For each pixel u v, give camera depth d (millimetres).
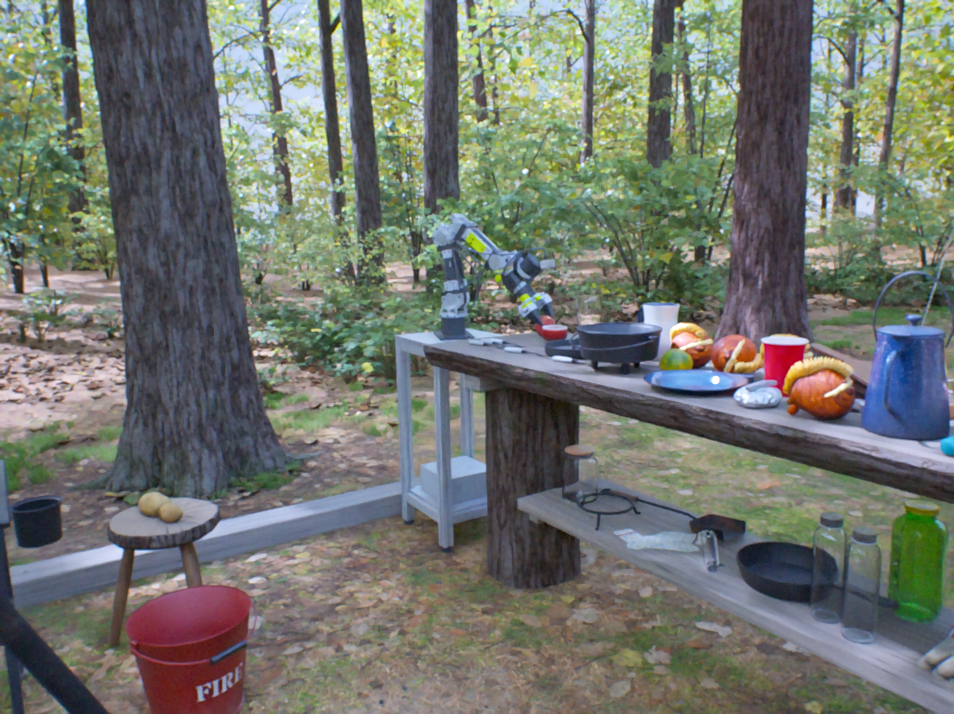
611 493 2164
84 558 2465
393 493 3027
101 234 17079
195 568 2056
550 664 1952
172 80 3100
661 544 1903
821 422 1365
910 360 1229
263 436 3531
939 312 9398
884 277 11667
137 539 1960
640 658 1968
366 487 3364
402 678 1903
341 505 2904
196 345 3273
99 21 3017
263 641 2092
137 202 3134
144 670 1669
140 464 3358
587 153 24579
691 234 8282
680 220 9399
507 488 2342
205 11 3256
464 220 2679
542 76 21300
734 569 1761
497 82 35352
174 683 1654
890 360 1199
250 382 3507
